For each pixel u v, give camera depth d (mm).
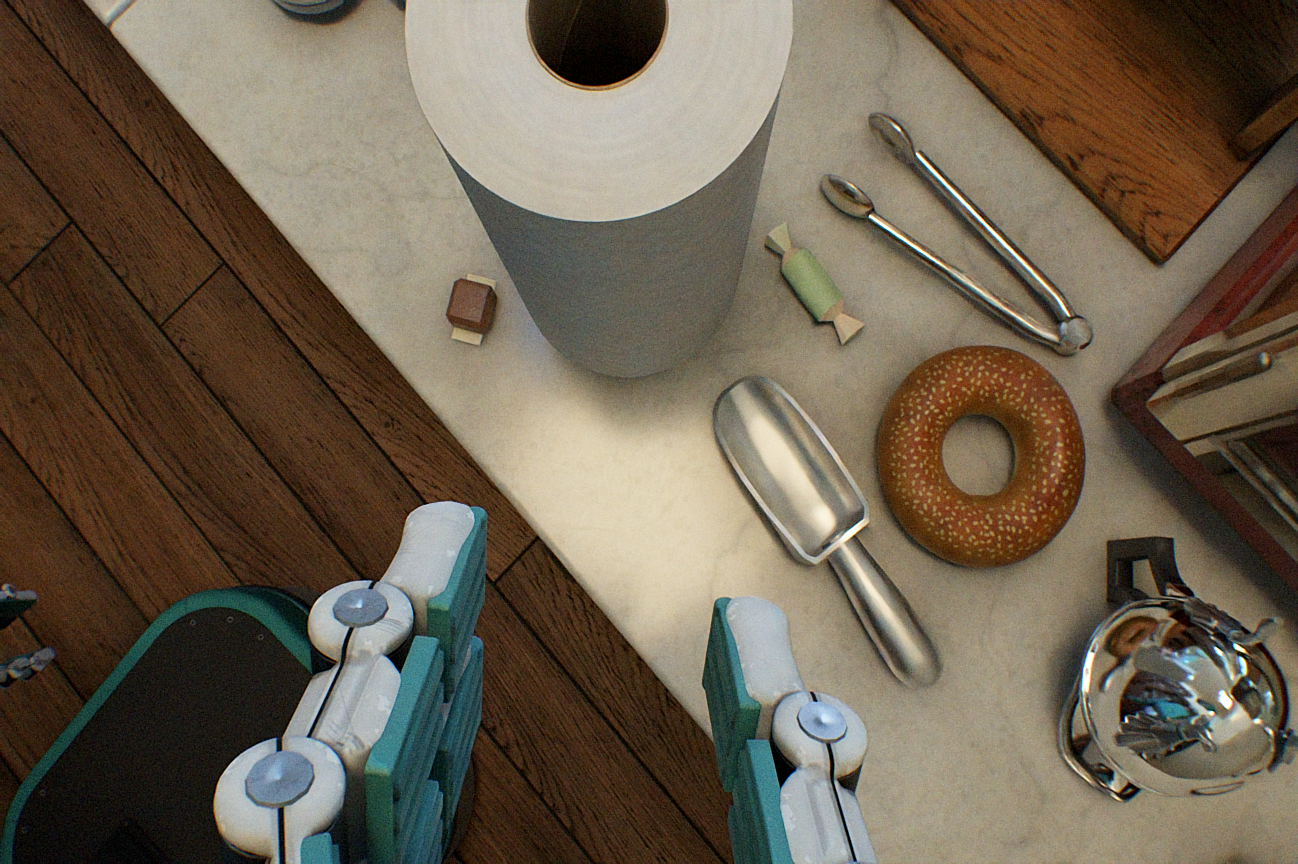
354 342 1467
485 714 1387
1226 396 382
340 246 542
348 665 134
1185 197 512
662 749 1370
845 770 145
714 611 174
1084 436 510
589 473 519
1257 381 359
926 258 512
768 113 300
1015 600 501
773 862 130
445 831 1175
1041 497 473
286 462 1448
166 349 1479
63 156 1527
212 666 1150
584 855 1357
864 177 533
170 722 1144
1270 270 447
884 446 490
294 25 560
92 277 1499
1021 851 485
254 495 1443
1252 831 481
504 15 307
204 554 1435
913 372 495
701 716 500
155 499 1449
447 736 159
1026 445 485
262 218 1499
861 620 488
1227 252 519
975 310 521
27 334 1492
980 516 476
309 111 553
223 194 1507
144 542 1441
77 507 1453
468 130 303
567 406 524
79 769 1142
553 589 1406
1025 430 484
